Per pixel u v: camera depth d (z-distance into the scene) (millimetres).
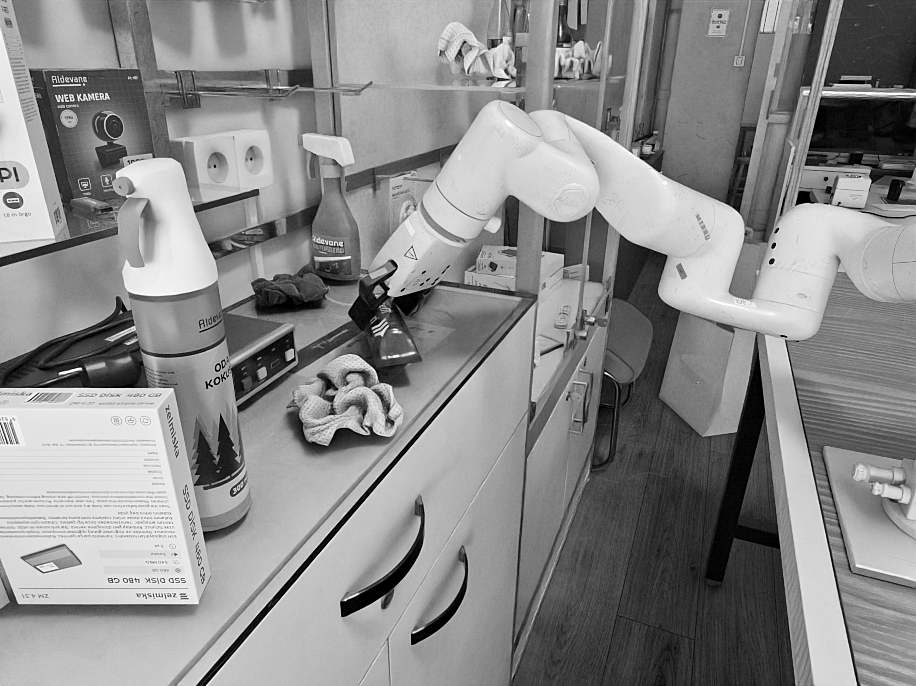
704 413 2395
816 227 746
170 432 370
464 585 765
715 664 1501
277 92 955
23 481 372
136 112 658
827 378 902
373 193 1203
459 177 642
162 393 368
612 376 2022
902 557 563
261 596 439
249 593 438
